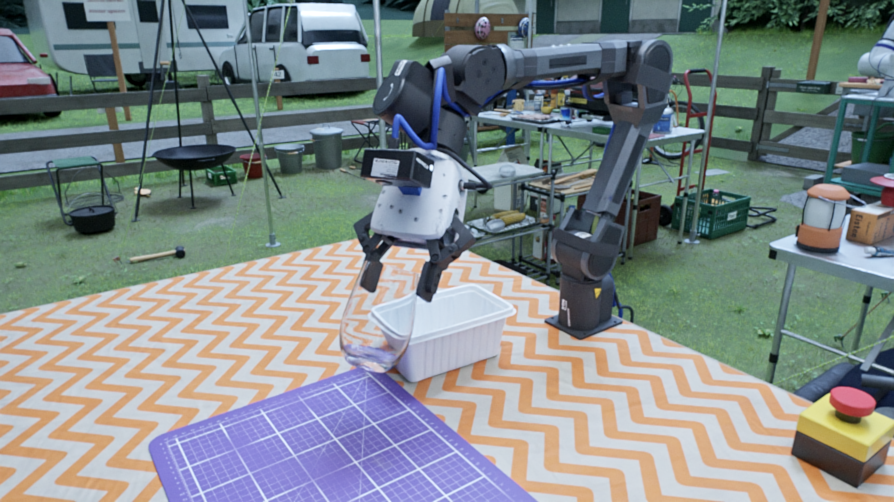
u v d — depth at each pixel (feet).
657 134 11.242
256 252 12.310
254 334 3.142
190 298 3.585
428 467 2.150
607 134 11.443
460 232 2.240
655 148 21.124
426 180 2.181
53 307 3.486
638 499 2.002
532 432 2.344
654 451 2.230
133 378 2.748
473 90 2.360
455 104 2.402
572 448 2.251
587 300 3.043
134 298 3.594
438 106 2.222
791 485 2.056
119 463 2.200
